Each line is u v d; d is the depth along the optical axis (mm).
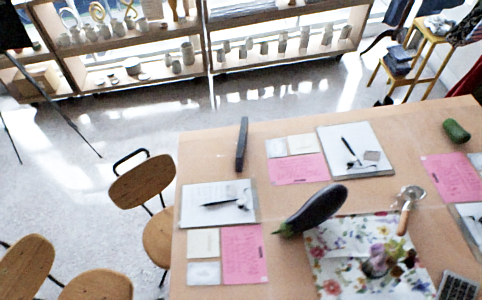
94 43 2465
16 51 2581
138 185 1296
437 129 1094
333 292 835
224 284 899
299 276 878
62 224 2152
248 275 904
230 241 979
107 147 2550
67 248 2025
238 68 2665
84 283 1282
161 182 1364
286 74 2693
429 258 843
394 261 727
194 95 2754
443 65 1933
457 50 2141
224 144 1240
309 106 2404
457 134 1014
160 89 2905
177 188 1149
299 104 2438
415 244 872
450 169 990
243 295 874
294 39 2736
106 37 2443
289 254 921
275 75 2713
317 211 878
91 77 2983
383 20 2490
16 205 2343
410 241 878
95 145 2593
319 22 2752
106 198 2221
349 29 2452
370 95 2355
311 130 1200
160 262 1356
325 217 887
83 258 1957
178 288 921
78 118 2867
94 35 2440
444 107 1147
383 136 1119
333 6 2225
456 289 772
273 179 1092
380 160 1053
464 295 761
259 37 2868
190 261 965
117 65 3051
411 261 706
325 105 2379
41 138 2788
